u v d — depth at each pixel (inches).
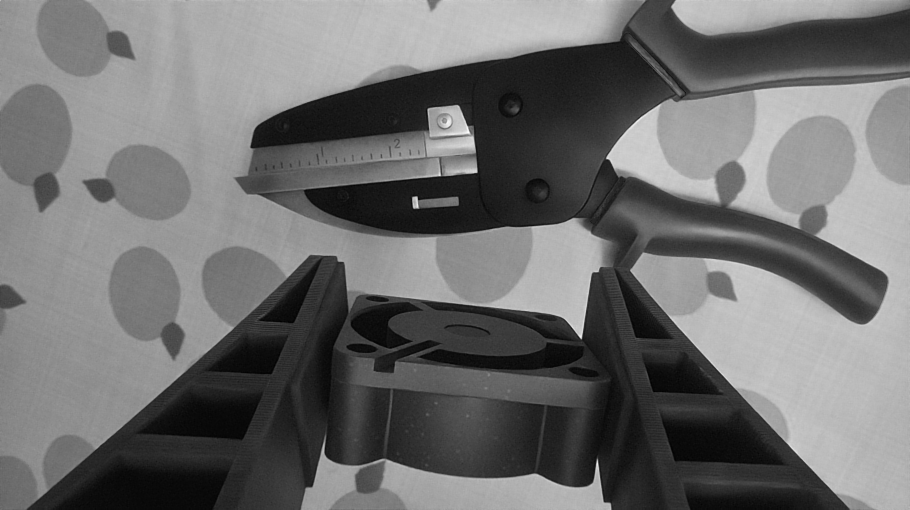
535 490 10.93
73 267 11.33
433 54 10.50
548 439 3.17
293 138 10.52
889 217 10.09
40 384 11.56
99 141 11.10
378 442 3.14
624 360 3.13
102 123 11.07
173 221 11.10
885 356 10.26
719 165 10.25
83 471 2.45
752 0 10.01
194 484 2.65
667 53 9.39
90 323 11.38
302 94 10.73
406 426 3.12
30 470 11.72
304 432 3.12
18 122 11.20
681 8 10.11
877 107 9.98
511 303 10.71
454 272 10.75
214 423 3.02
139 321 11.30
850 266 9.32
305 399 3.09
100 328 11.37
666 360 3.21
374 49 10.57
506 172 10.03
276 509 2.83
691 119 10.23
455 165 10.28
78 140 11.13
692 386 3.13
